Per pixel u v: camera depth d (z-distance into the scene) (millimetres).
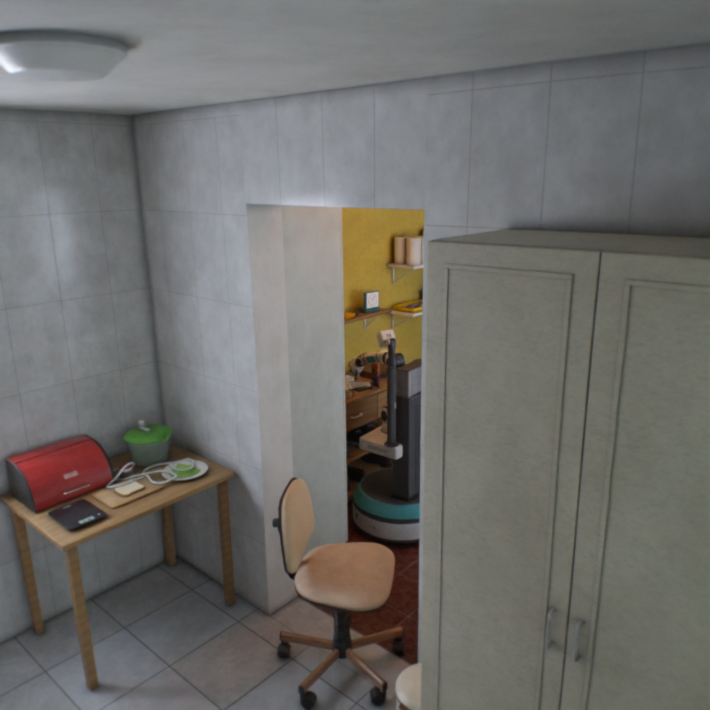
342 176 2341
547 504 1578
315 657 3004
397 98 2113
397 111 2124
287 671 2922
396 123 2136
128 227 3241
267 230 2843
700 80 1534
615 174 1711
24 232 2874
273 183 2591
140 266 3326
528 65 1804
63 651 3053
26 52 1329
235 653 3035
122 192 3187
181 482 3084
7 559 3066
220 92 2329
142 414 3485
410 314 4802
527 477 1599
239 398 3069
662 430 1356
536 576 1646
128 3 1110
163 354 3442
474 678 1864
